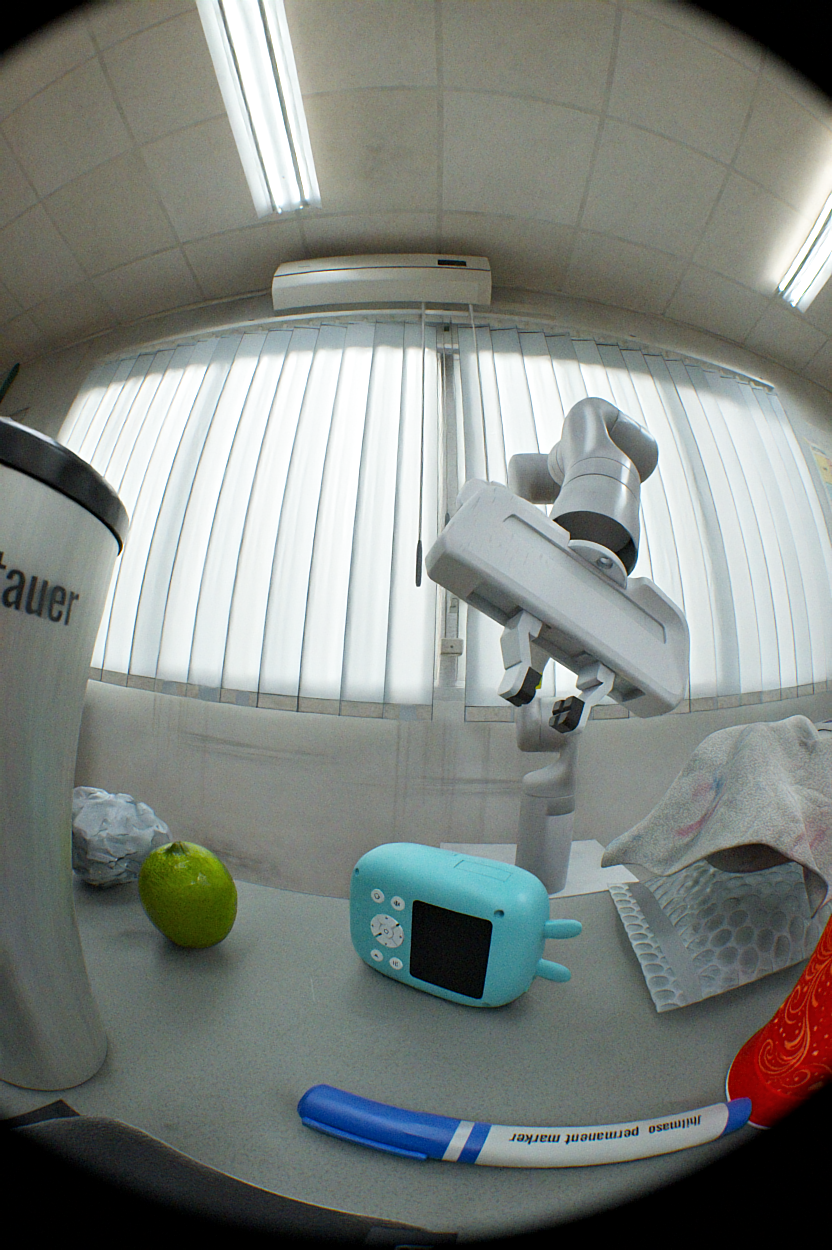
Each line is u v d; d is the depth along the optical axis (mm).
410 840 987
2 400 1698
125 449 1322
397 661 1049
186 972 115
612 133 652
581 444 320
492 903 121
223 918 140
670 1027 64
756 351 1426
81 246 1114
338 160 967
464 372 1322
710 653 985
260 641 1097
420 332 1380
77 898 142
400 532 1148
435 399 1294
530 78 512
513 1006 109
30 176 583
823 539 1059
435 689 1120
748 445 1178
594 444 307
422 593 1105
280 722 1097
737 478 1148
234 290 1614
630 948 135
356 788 1037
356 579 1114
